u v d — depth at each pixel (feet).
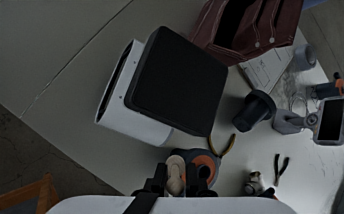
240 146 2.347
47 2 1.484
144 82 1.017
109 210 0.250
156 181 0.421
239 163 2.336
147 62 1.027
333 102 2.109
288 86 2.817
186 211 0.248
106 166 1.672
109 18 1.714
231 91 2.305
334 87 2.864
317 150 3.180
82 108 1.602
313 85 3.160
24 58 1.411
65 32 1.549
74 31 1.582
